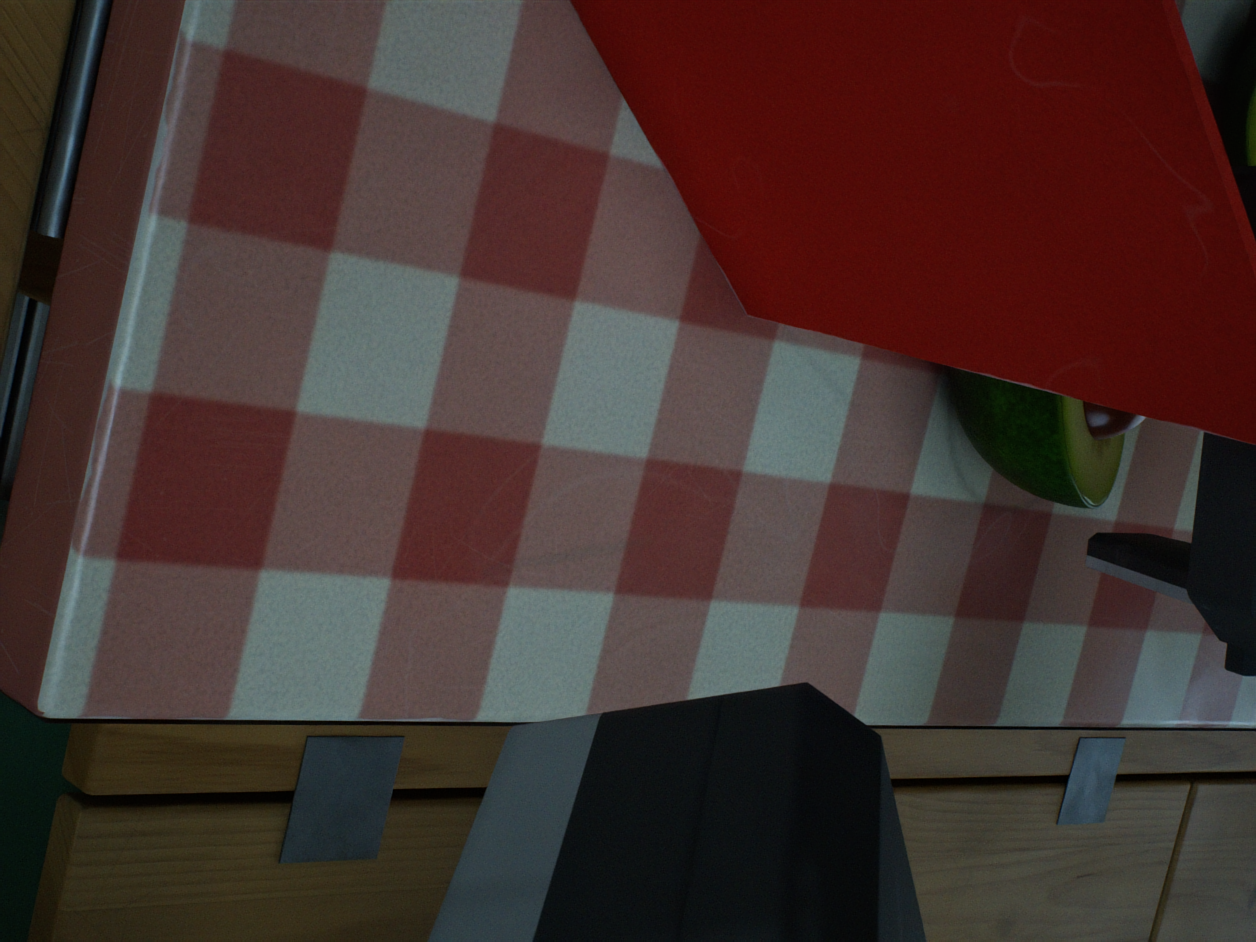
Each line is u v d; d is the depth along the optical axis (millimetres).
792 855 55
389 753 875
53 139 431
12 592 428
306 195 429
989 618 626
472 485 477
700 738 63
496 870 58
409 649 476
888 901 58
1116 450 586
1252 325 391
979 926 1210
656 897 55
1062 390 452
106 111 419
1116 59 358
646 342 503
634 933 53
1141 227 390
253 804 838
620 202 487
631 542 516
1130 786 1287
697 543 532
